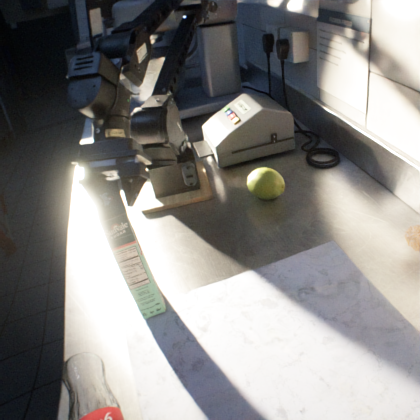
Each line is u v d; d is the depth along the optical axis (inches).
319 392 14.06
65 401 12.09
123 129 17.40
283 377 14.72
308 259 21.79
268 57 39.32
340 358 15.73
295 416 12.92
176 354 15.29
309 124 38.21
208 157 33.01
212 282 19.93
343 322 17.67
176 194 26.93
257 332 16.98
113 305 17.51
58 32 165.18
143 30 18.35
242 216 25.49
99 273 19.55
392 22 24.01
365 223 24.95
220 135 30.36
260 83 48.64
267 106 31.53
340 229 24.40
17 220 73.73
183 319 17.30
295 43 34.46
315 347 16.30
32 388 39.65
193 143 32.60
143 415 12.04
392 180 27.72
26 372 41.45
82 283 18.57
